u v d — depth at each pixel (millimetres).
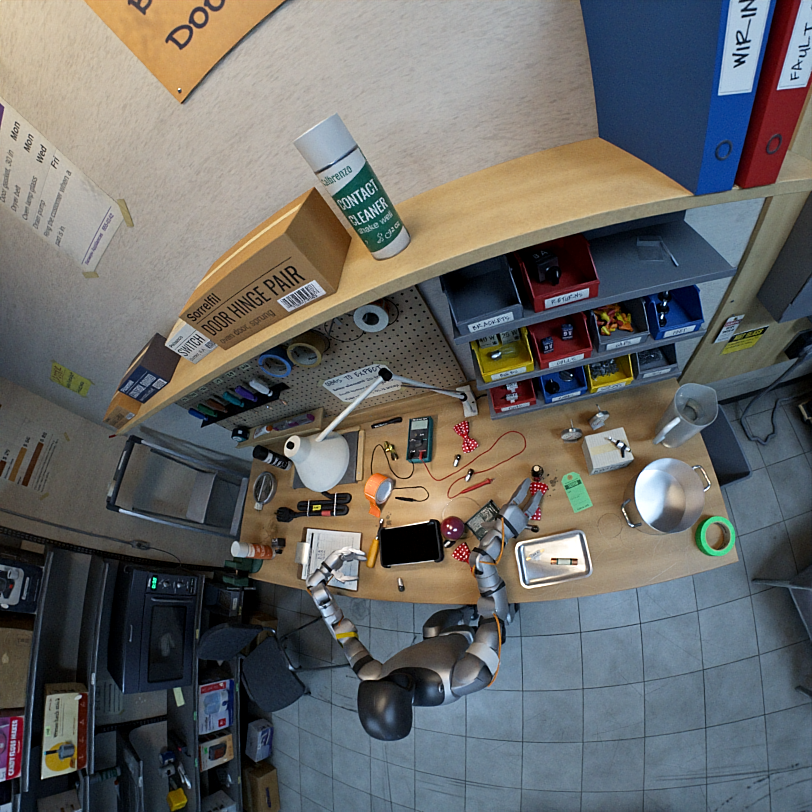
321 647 1680
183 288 615
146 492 1629
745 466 850
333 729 1322
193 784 743
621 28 136
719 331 675
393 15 202
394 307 694
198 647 1202
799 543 671
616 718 790
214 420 1124
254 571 1142
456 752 1010
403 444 1114
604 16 141
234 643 1326
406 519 967
